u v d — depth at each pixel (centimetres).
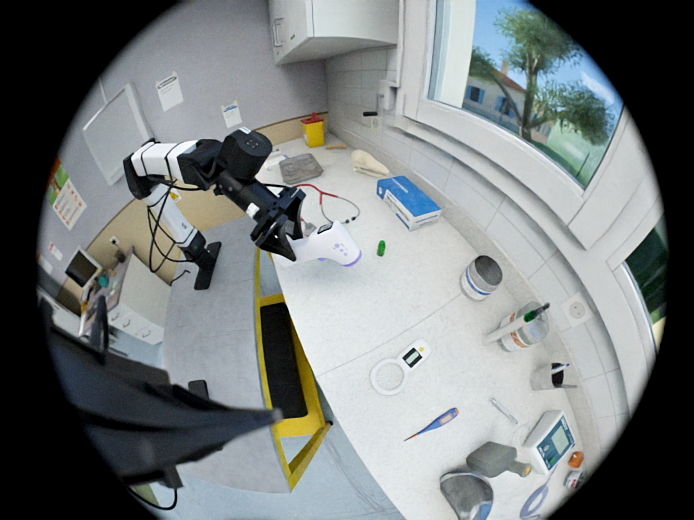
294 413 72.6
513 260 41.4
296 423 76.6
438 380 34.1
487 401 29.3
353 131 91.2
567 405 20.4
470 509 11.6
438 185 58.6
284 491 19.8
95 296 55.6
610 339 11.9
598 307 15.7
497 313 41.7
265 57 56.1
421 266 50.7
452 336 39.5
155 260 111.1
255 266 55.8
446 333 40.0
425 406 31.0
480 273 47.7
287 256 35.2
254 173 23.4
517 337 30.2
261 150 20.7
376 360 37.5
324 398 102.8
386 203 65.0
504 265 44.1
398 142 65.7
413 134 53.8
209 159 20.8
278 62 56.8
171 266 127.1
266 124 94.4
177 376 32.9
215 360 37.6
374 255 52.9
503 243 43.2
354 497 59.2
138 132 39.6
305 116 102.4
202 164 19.8
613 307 11.5
